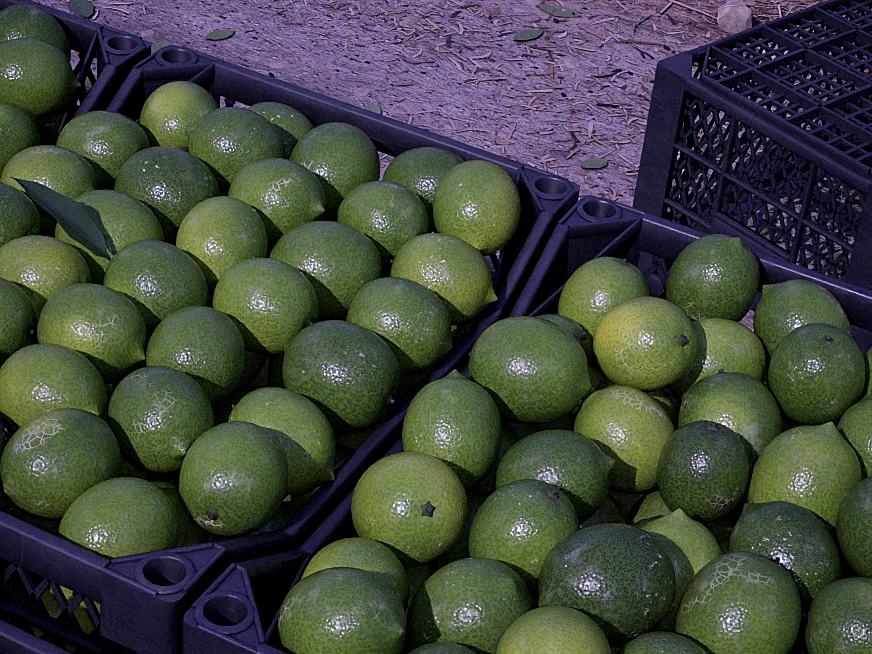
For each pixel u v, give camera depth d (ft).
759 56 7.654
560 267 4.714
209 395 4.143
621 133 9.006
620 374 4.290
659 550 3.690
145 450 3.923
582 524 4.156
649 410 4.212
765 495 4.064
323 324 4.216
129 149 4.795
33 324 4.229
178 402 3.927
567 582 3.634
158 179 4.615
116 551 3.665
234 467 3.781
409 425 4.079
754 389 4.237
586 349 4.424
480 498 4.136
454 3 9.908
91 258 4.453
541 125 8.995
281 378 4.406
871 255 7.038
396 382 4.205
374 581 3.511
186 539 3.906
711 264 4.499
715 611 3.672
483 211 4.583
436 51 9.483
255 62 9.226
